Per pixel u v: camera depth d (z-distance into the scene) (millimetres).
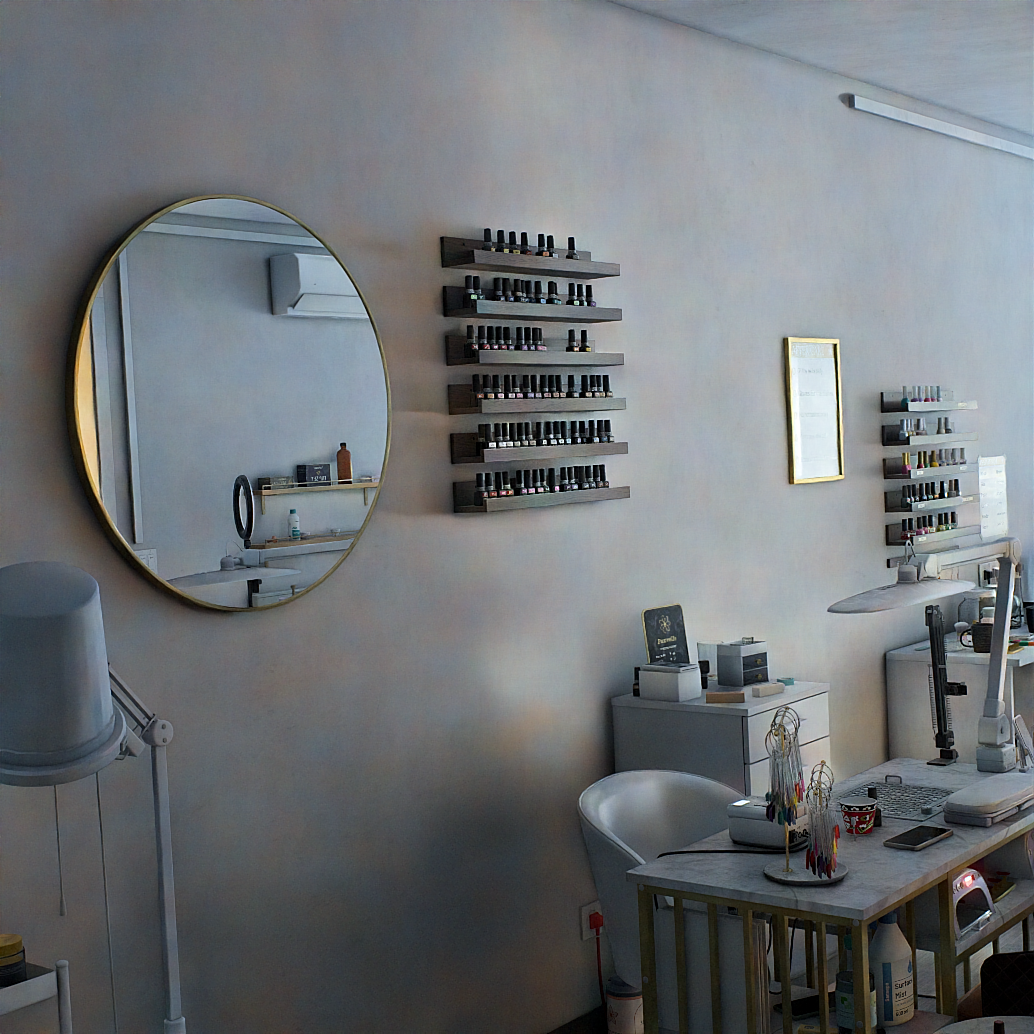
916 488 5573
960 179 5918
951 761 3590
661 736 4017
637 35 4274
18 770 2219
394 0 3533
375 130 3483
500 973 3792
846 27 4562
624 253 4218
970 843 2910
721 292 4597
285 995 3255
